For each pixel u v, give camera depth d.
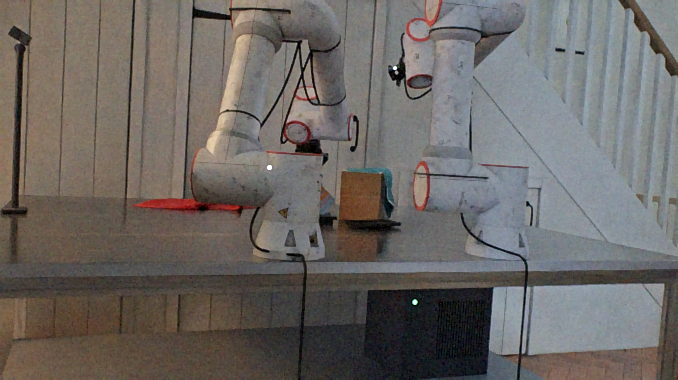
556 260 1.523
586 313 3.339
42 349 2.164
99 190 2.479
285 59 2.694
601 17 4.347
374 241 1.651
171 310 2.594
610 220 3.338
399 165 2.906
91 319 2.505
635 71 4.482
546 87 3.138
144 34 2.478
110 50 2.453
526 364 3.082
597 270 1.569
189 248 1.365
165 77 2.528
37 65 2.371
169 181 2.564
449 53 1.469
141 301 2.563
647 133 4.562
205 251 1.340
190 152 2.586
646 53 3.339
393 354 2.125
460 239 1.801
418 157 2.936
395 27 2.847
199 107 2.584
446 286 1.427
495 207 1.501
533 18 3.087
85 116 2.441
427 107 2.932
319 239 1.341
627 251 1.770
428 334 2.101
